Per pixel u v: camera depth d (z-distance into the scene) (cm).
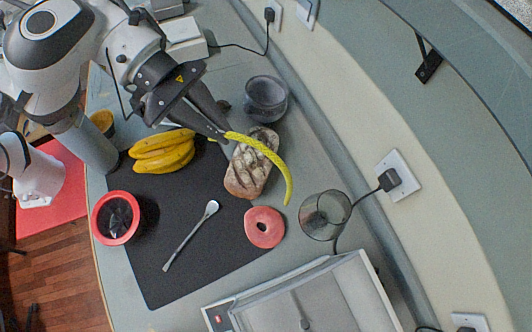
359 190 52.6
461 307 31.3
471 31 5.5
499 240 23.2
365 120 44.8
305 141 61.8
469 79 6.4
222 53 75.7
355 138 50.2
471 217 27.4
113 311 39.2
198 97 30.9
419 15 7.1
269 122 61.3
